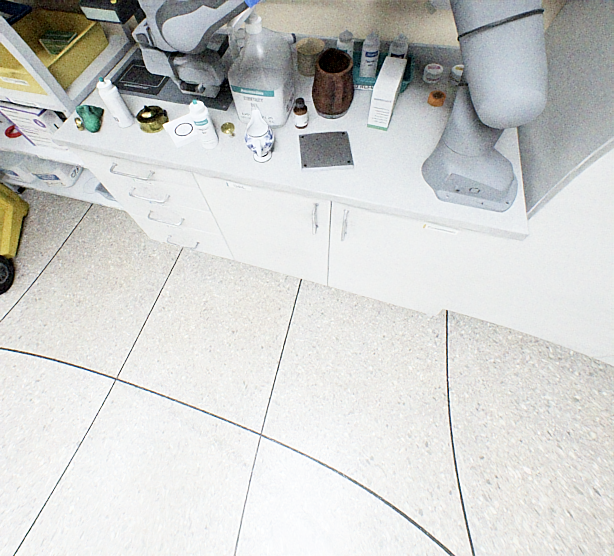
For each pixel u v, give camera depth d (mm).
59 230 2025
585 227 858
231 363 1535
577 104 801
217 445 1381
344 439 1356
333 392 1441
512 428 1362
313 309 1636
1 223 1945
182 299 1720
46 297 1795
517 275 1114
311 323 1601
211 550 1267
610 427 1383
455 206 891
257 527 1272
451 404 1395
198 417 1435
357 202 938
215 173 1041
